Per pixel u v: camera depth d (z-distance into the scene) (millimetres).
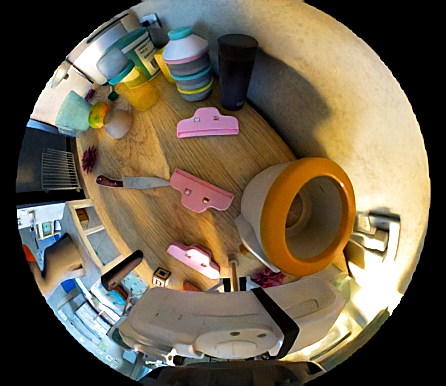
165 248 236
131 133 227
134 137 227
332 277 160
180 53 94
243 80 135
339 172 91
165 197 231
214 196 215
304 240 147
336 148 131
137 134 227
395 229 51
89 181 233
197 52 100
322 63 54
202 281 238
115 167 230
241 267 235
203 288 239
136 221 234
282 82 126
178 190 230
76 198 929
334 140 126
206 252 233
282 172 102
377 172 76
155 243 236
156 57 129
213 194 215
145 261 238
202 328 58
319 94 94
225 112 223
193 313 75
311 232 150
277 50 80
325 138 140
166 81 220
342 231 99
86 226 1120
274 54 89
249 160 227
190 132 217
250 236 127
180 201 231
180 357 976
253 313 72
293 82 112
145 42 99
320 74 69
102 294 1193
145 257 238
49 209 459
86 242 295
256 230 121
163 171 229
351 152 108
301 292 83
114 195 233
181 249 216
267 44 79
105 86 219
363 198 120
